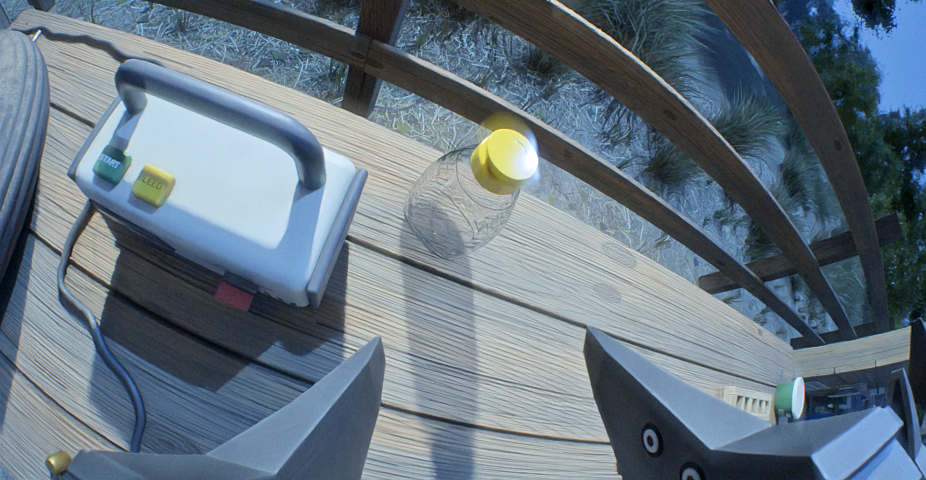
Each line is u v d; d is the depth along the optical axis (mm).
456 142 1471
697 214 2097
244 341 262
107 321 212
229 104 148
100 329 206
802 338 2312
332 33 902
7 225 135
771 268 1401
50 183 208
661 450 54
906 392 59
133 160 161
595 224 1641
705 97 2934
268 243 184
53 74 222
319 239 199
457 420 309
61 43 230
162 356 227
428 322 328
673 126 864
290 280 186
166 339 233
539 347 364
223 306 263
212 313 257
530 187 1549
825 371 666
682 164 1882
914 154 7960
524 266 386
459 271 356
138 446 186
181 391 226
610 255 443
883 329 1337
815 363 727
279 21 881
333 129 350
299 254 190
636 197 1225
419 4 1679
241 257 177
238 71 327
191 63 306
